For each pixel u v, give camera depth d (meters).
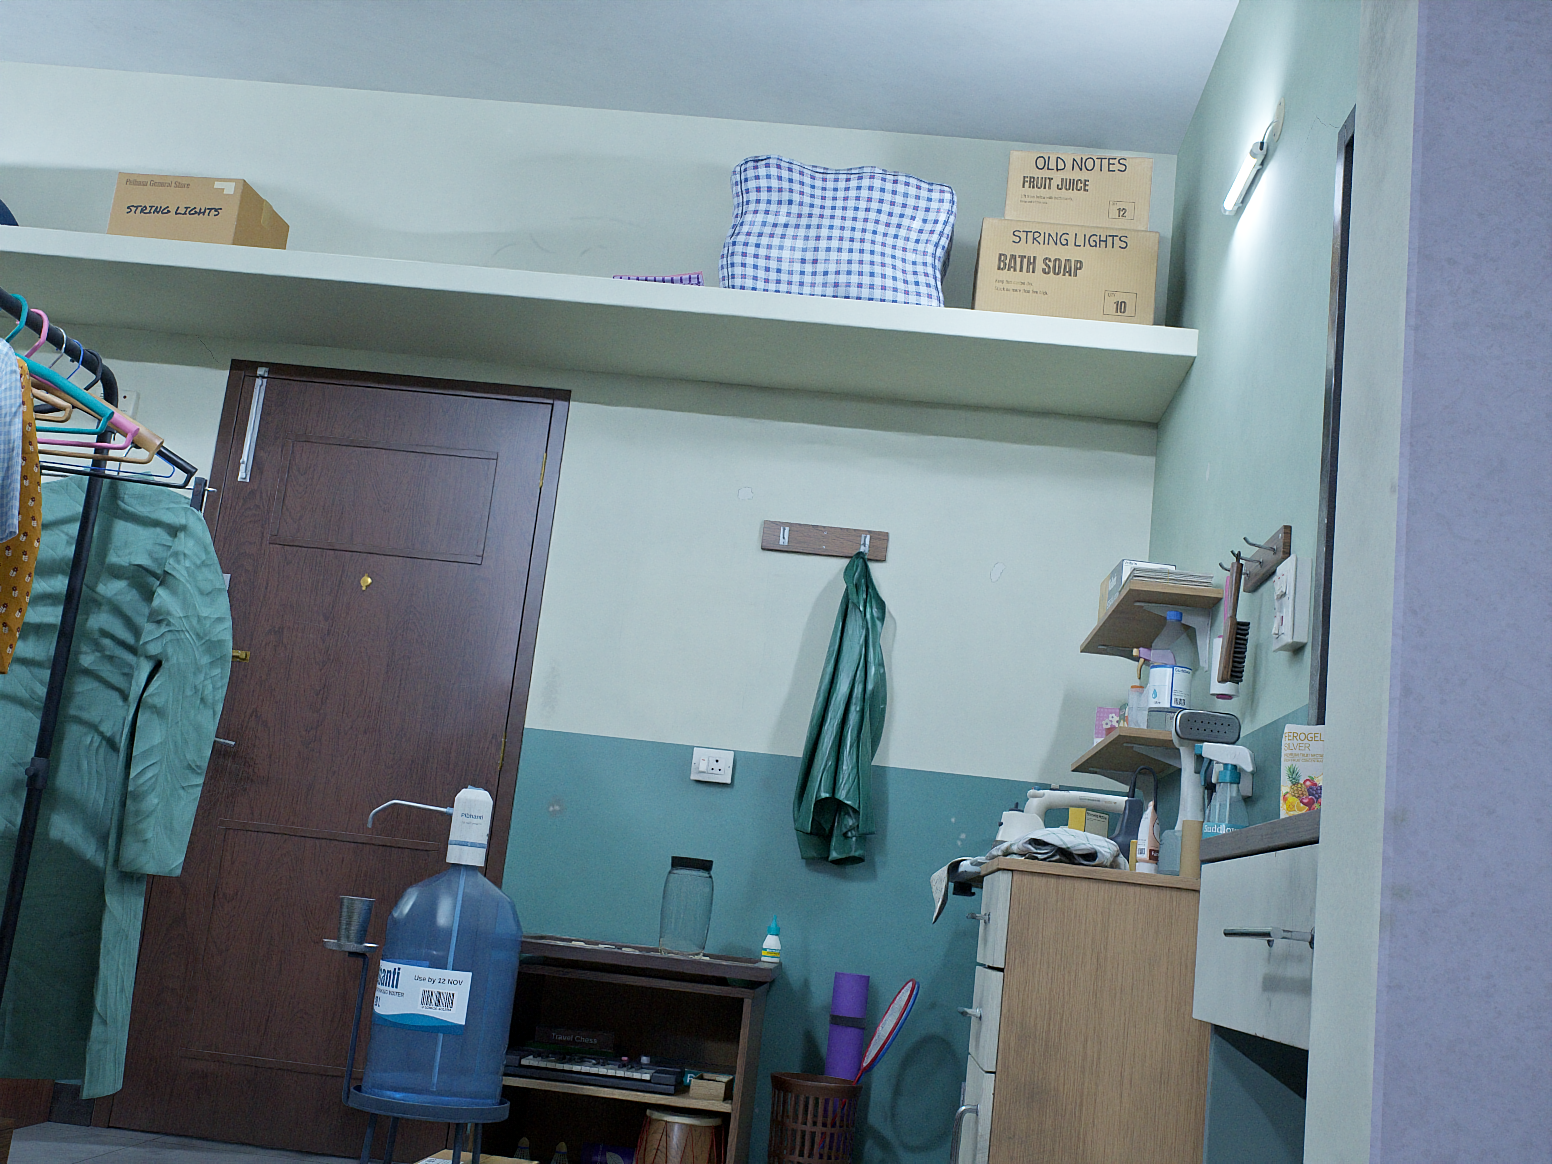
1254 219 3.501
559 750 4.511
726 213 4.792
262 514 4.683
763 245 4.269
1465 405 0.826
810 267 4.255
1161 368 4.178
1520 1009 0.769
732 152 4.828
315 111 4.922
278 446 4.721
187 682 2.888
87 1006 2.827
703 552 4.599
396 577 4.628
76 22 4.718
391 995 3.176
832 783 4.289
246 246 4.254
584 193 4.827
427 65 4.735
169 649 2.821
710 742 4.495
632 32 4.426
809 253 4.253
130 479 2.789
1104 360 4.167
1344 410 0.932
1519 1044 0.766
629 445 4.670
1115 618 3.759
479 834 3.311
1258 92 3.600
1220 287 3.829
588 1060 3.879
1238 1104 1.571
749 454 4.647
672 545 4.607
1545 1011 0.768
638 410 4.689
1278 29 3.447
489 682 4.556
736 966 3.714
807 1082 3.961
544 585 4.604
